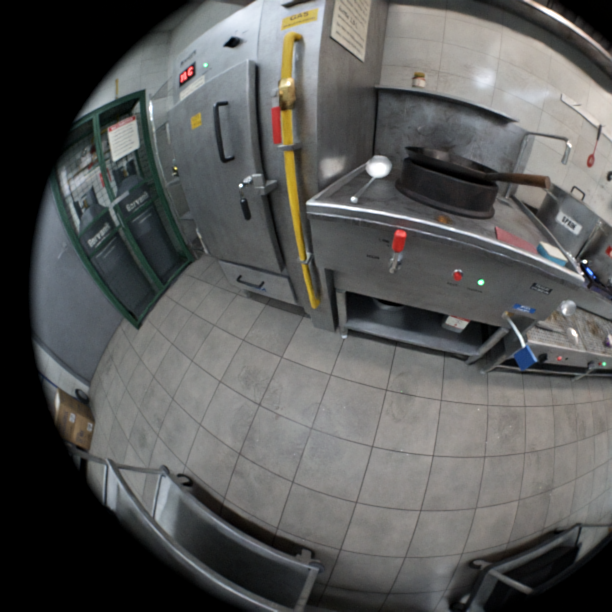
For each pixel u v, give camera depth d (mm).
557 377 935
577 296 744
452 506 492
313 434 733
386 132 822
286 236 700
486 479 570
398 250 454
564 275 383
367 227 466
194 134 352
